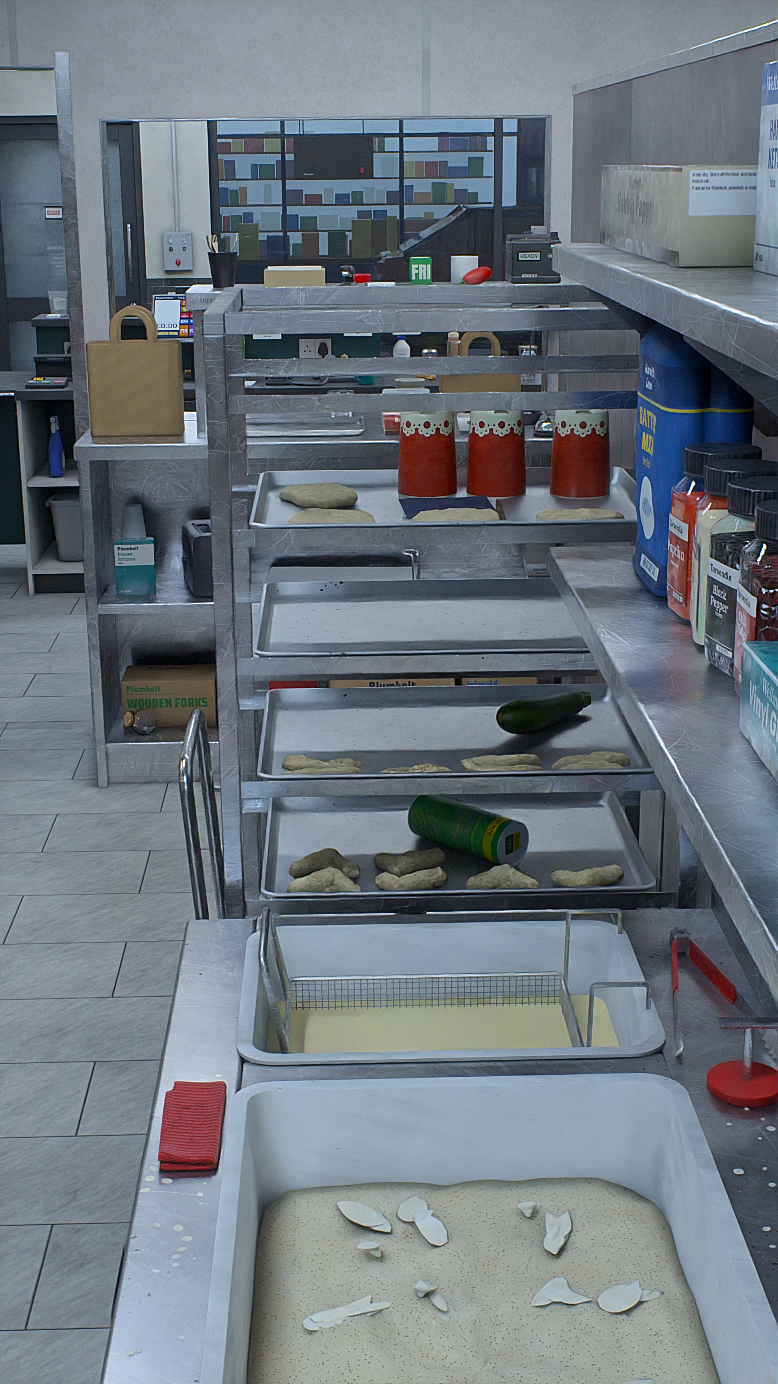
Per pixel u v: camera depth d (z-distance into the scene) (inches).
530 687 105.76
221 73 207.67
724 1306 61.06
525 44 207.74
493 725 101.29
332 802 107.33
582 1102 72.38
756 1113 70.16
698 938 85.94
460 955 87.10
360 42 207.15
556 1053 74.60
